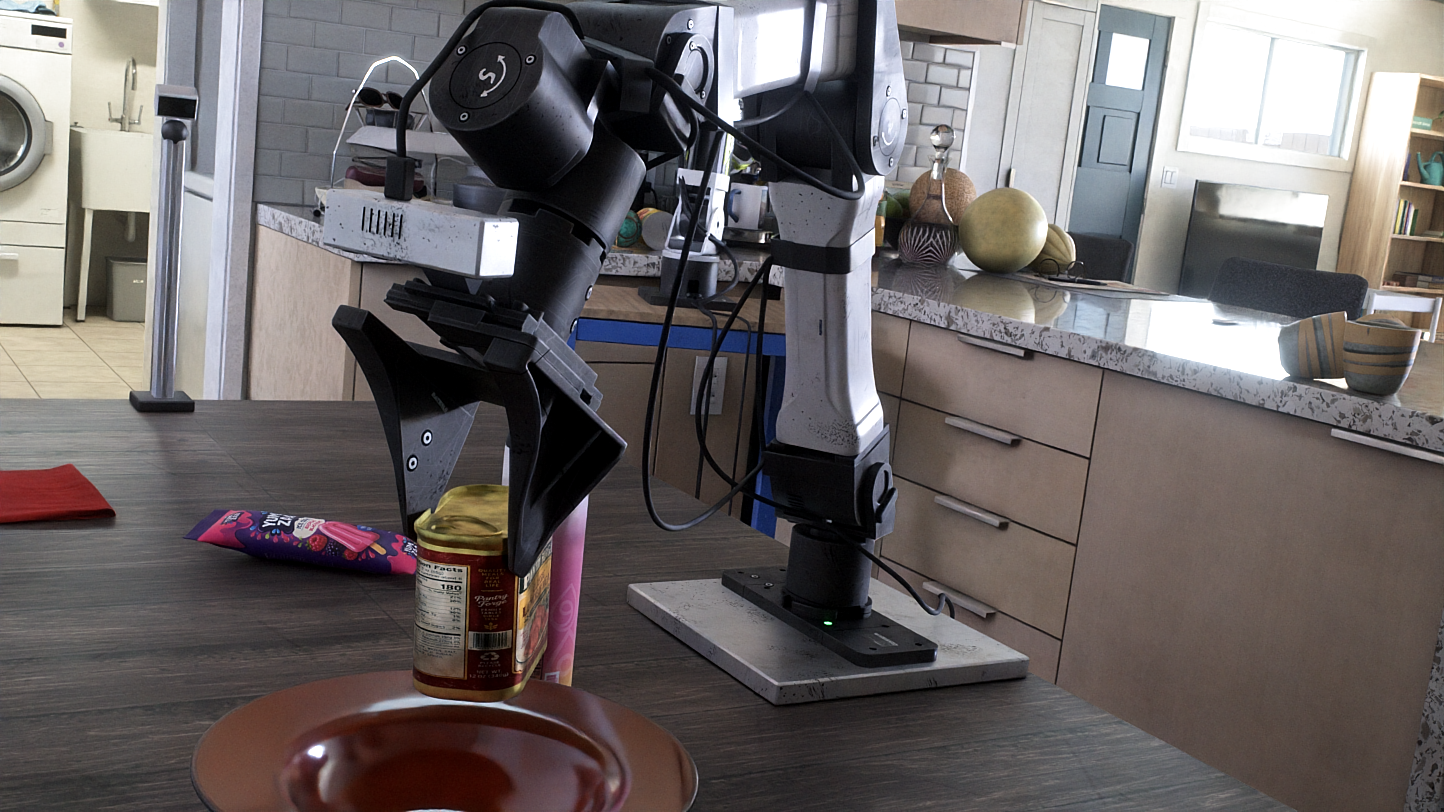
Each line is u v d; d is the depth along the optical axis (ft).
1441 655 5.824
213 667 3.163
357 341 2.314
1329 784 6.333
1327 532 6.342
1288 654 6.504
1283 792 6.525
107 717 2.860
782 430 3.541
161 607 3.487
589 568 4.167
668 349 9.614
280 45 9.919
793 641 3.572
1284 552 6.521
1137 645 7.221
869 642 3.521
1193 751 6.937
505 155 2.216
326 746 2.516
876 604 3.940
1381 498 6.129
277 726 2.486
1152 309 9.418
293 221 9.333
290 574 3.829
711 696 3.311
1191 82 27.323
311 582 3.784
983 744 3.208
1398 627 6.065
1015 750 3.194
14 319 21.805
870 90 3.086
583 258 2.359
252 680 3.116
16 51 21.122
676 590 3.870
